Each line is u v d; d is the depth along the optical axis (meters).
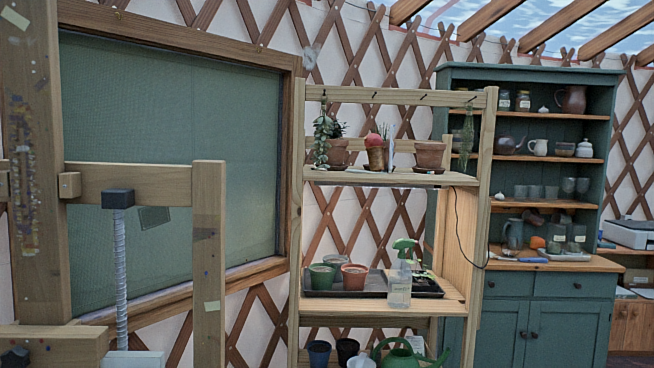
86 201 0.662
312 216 2.067
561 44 3.007
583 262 2.201
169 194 0.667
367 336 2.495
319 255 2.139
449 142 1.780
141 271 1.356
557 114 2.238
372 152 1.511
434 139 2.379
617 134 3.247
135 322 1.315
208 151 1.516
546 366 2.234
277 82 1.767
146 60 1.288
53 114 0.614
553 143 2.474
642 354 2.923
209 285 0.686
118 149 1.248
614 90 2.231
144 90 1.294
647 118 3.285
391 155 1.526
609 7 2.561
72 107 1.133
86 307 1.224
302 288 1.543
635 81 3.256
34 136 0.615
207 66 1.472
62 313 0.654
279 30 1.784
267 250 1.833
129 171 0.658
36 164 0.621
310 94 1.332
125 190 0.639
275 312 1.926
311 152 1.960
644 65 3.154
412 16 2.168
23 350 0.601
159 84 1.332
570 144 2.288
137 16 1.212
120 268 0.654
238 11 1.612
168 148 1.383
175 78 1.376
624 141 3.281
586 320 2.208
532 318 2.184
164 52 1.333
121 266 0.655
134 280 1.338
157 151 1.351
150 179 0.662
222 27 1.562
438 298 1.571
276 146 1.807
